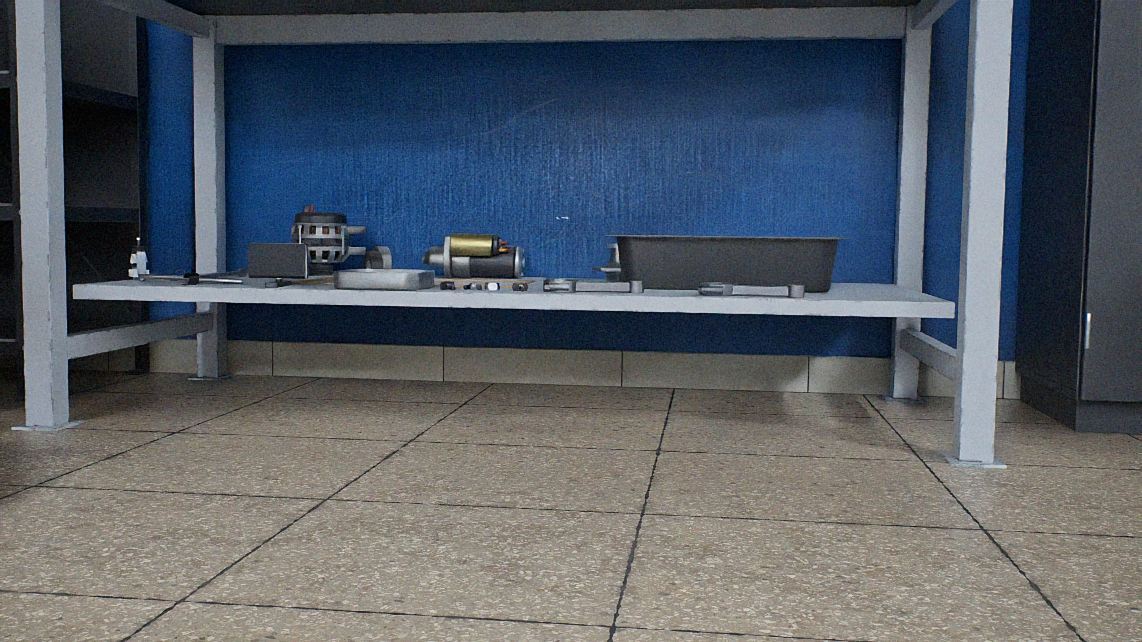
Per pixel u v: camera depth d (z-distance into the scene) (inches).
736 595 42.78
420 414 82.95
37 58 73.43
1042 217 86.71
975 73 65.66
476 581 44.08
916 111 90.37
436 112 99.46
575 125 97.88
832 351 96.31
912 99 90.35
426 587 43.28
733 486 60.91
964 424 67.17
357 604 41.25
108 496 57.08
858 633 38.92
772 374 96.56
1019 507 57.08
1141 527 53.51
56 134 74.85
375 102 100.14
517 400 90.20
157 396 90.08
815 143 95.25
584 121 97.75
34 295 74.67
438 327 100.85
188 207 103.22
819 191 95.49
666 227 97.46
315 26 96.95
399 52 99.52
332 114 100.75
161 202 103.54
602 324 98.83
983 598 42.82
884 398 92.87
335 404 87.10
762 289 72.37
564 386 98.47
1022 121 92.88
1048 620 40.49
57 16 74.69
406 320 101.21
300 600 41.62
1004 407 89.69
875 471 65.18
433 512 54.61
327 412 83.35
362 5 92.73
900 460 68.40
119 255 103.67
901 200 91.03
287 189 101.82
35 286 74.61
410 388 96.14
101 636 37.81
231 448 69.59
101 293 76.76
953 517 54.90
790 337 96.70
